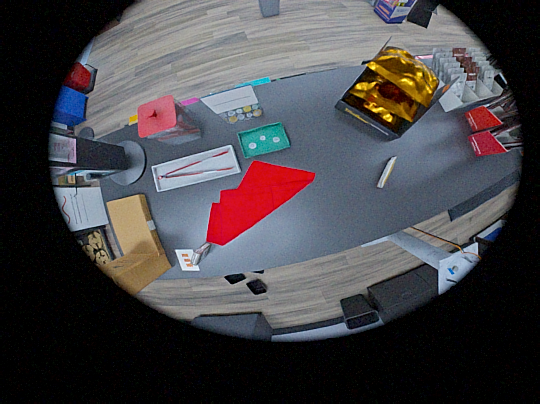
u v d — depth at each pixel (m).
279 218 0.547
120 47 1.932
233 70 1.739
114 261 0.401
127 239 0.498
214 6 2.025
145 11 2.122
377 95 0.480
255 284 1.307
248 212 0.543
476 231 1.331
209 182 0.574
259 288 1.297
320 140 0.597
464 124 0.601
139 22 2.049
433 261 0.641
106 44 1.982
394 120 0.547
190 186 0.572
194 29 1.915
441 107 0.617
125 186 0.574
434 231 1.364
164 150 0.600
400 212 0.540
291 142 0.597
